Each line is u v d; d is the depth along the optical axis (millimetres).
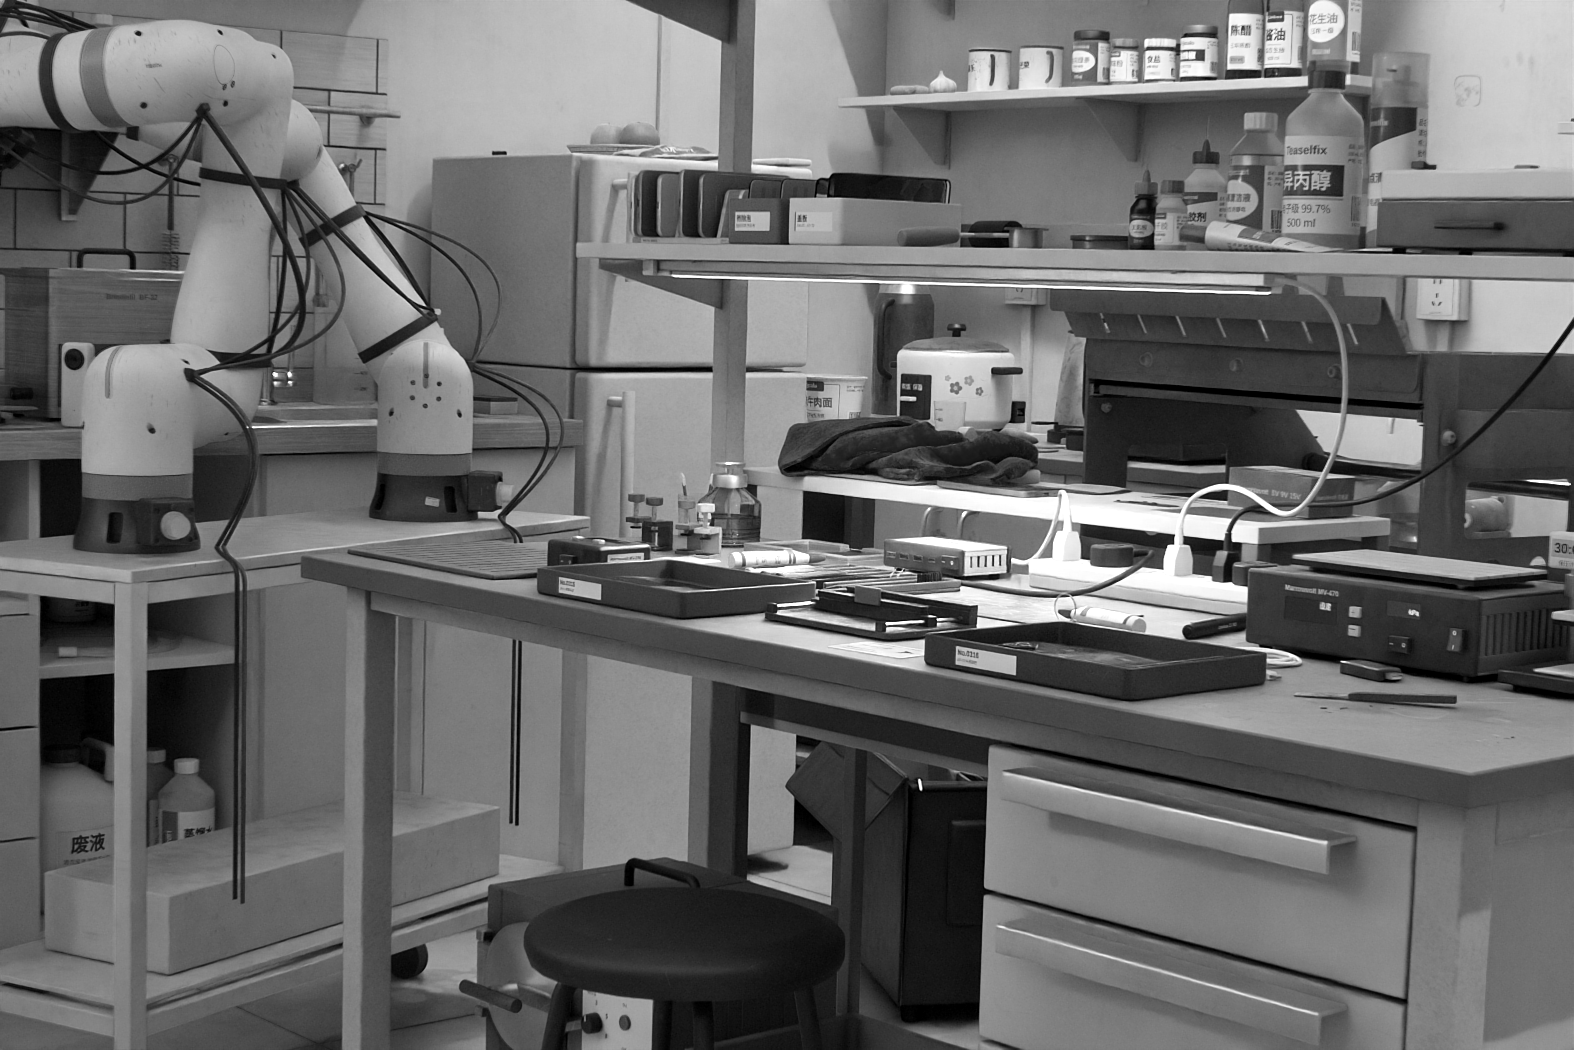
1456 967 1808
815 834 5217
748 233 2851
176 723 4246
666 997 2305
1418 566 2246
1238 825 1909
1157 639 2201
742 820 3281
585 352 4499
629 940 2353
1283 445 3876
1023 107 5288
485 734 4331
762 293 4729
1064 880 2087
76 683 4480
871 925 4043
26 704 3790
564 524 3807
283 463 4037
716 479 3079
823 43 5489
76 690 4481
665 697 4661
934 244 2709
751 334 4720
